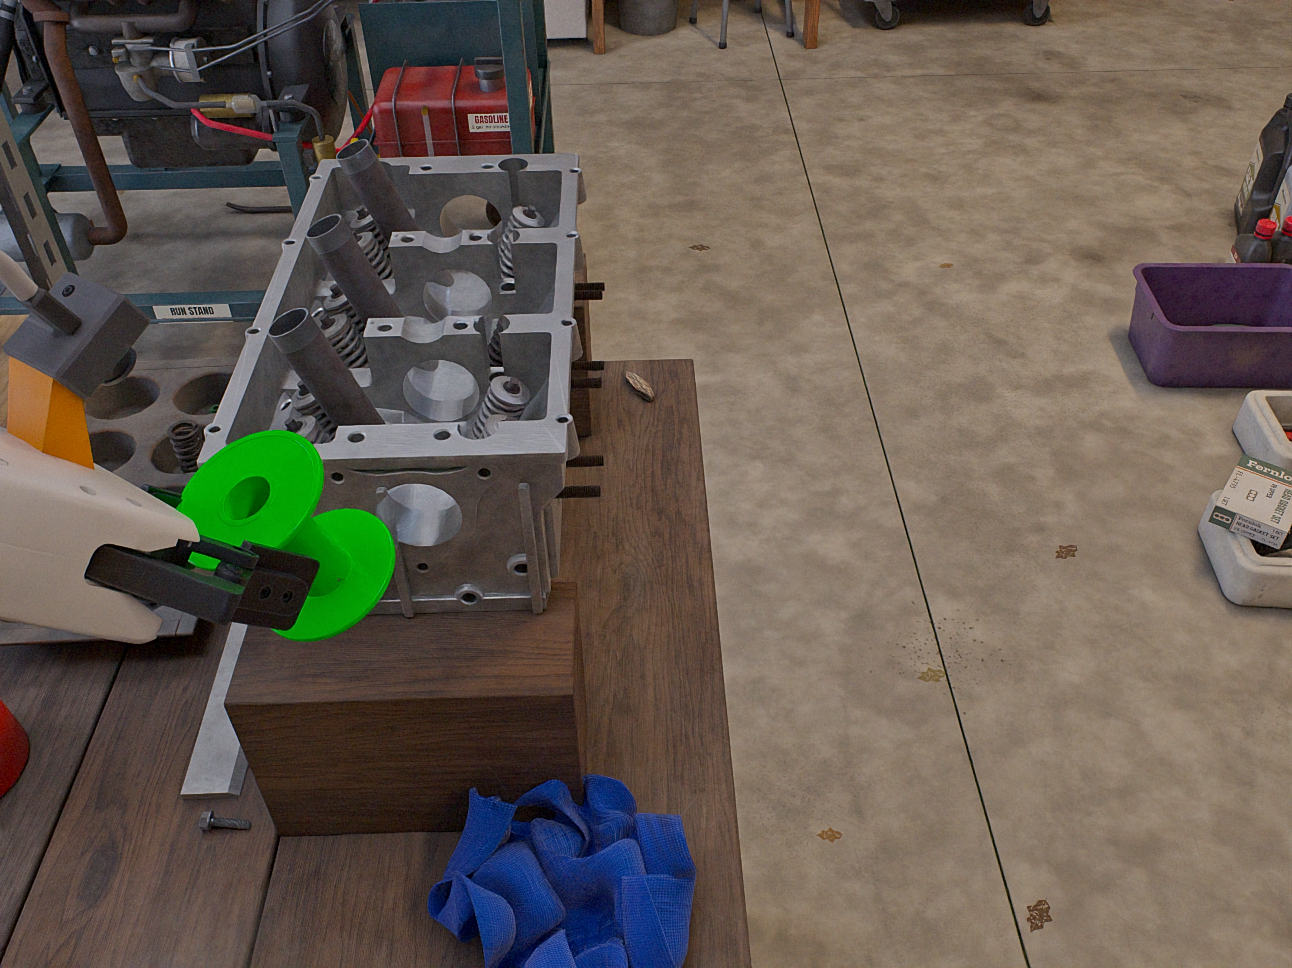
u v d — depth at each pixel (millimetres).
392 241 787
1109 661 1929
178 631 832
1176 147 3353
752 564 2110
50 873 725
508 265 833
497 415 677
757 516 2206
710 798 758
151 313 2445
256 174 2904
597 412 1069
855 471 2300
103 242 2443
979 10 4205
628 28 4076
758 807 1729
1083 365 2557
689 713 810
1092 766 1775
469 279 878
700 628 869
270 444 497
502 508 647
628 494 983
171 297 2452
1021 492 2247
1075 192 3157
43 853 738
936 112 3555
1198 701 1864
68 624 376
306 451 488
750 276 2856
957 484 2267
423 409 747
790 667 1929
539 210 885
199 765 776
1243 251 2600
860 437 2380
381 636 684
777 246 2963
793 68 3829
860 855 1668
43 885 719
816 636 1979
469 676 661
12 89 3791
